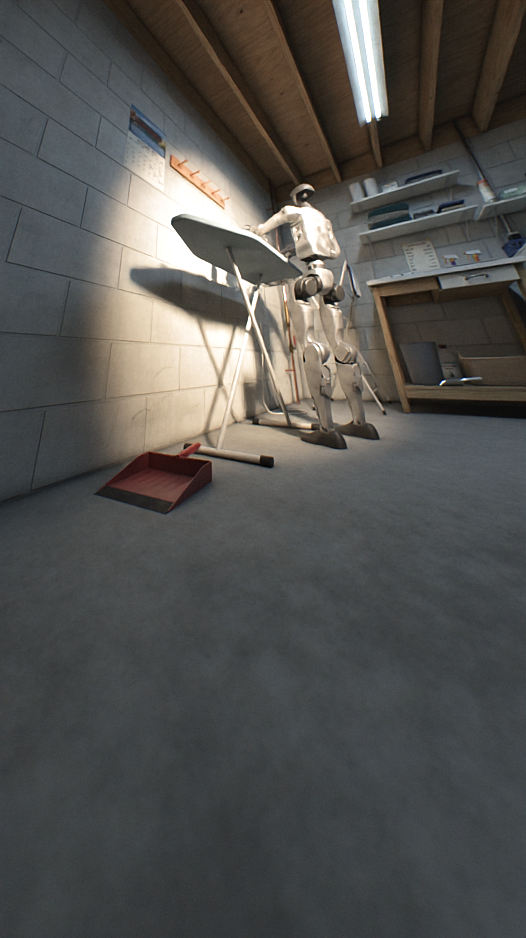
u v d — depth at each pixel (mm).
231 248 1347
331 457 957
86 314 986
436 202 2472
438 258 2336
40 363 826
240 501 664
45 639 336
